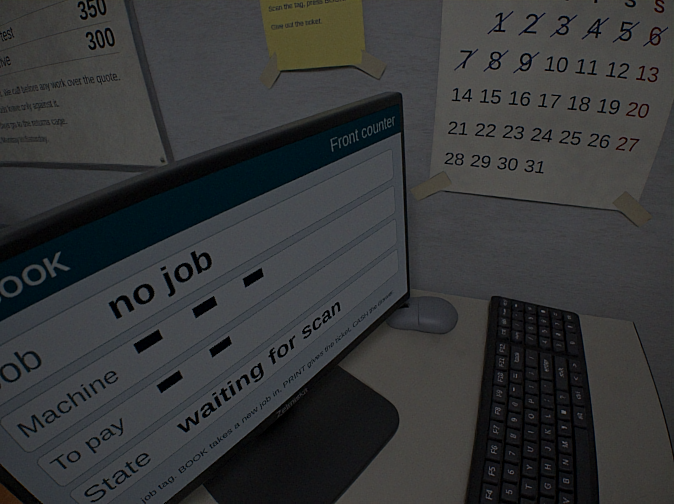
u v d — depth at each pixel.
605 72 0.419
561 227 0.551
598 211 0.518
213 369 0.294
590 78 0.429
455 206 0.592
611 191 0.493
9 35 0.685
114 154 0.770
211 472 0.323
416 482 0.385
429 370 0.507
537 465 0.370
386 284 0.452
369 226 0.394
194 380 0.283
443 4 0.441
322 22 0.501
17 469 0.198
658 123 0.426
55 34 0.648
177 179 0.234
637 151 0.453
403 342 0.552
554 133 0.480
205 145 0.687
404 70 0.506
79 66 0.672
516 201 0.554
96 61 0.654
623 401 0.433
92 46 0.638
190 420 0.290
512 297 0.648
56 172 0.882
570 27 0.407
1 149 0.905
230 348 0.301
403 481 0.387
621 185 0.484
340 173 0.340
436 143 0.545
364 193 0.373
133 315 0.235
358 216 0.376
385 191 0.399
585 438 0.383
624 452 0.379
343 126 0.327
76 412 0.221
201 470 0.312
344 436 0.425
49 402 0.207
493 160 0.529
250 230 0.284
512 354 0.488
